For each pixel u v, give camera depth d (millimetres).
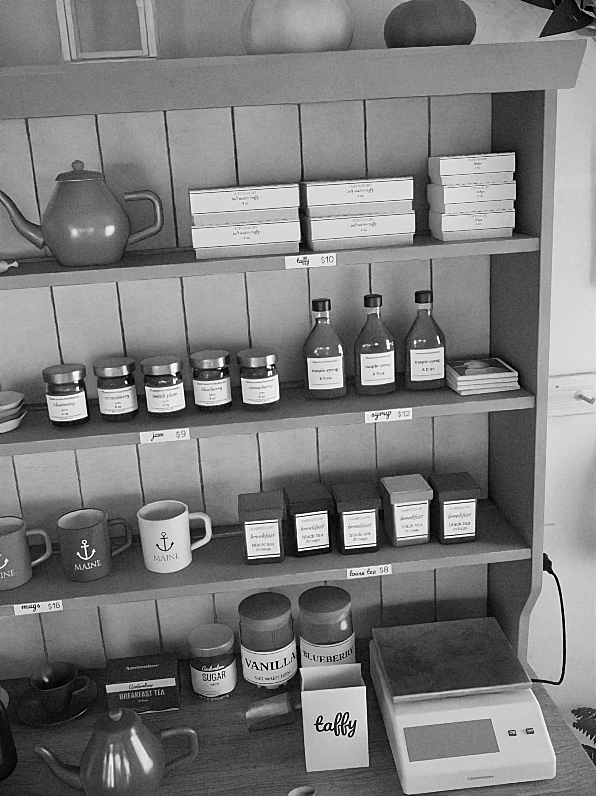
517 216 1300
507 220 1249
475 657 1369
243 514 1334
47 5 1273
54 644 1555
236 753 1334
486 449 1544
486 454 1547
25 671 1564
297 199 1199
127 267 1164
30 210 1329
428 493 1375
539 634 1707
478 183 1230
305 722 1258
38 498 1469
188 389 1444
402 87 1124
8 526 1382
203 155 1336
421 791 1220
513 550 1366
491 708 1280
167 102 1096
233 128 1355
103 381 1268
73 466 1460
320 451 1506
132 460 1470
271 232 1205
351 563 1354
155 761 1223
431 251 1206
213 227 1193
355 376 1345
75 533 1314
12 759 1221
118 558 1421
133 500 1491
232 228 1197
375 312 1444
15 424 1267
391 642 1425
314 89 1110
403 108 1351
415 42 1169
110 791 1186
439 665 1354
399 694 1287
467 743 1242
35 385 1411
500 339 1430
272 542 1356
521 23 1360
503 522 1468
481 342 1482
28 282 1153
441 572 1608
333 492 1390
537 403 1291
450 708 1283
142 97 1087
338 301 1431
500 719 1268
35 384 1411
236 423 1247
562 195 1450
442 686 1300
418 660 1370
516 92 1259
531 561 1374
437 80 1123
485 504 1546
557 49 1109
